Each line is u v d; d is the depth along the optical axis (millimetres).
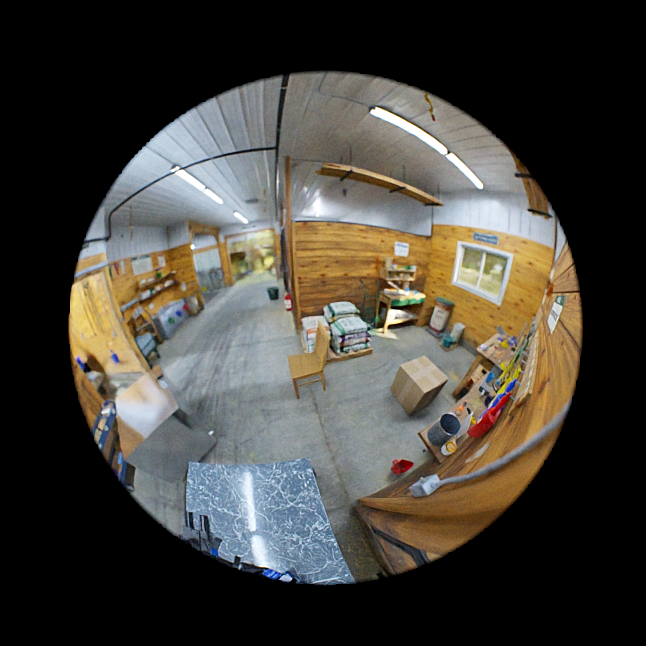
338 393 2048
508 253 1299
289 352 2852
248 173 1857
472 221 1800
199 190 1799
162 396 872
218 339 3197
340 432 1537
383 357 2688
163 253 3114
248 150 1028
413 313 3628
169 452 642
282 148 1281
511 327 1543
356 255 2792
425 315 3514
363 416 1710
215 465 576
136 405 658
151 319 2501
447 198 2091
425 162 1265
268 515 382
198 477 459
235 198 2996
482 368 1758
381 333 3404
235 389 2019
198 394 1813
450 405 1629
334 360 2572
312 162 1828
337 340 2547
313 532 319
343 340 2500
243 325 3792
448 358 2514
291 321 3947
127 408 571
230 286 8041
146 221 1673
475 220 1722
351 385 2167
